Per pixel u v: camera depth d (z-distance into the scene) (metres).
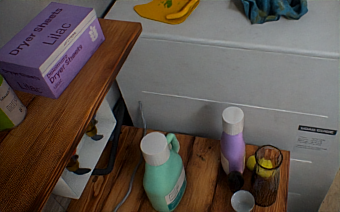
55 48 0.557
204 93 0.956
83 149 0.948
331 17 0.848
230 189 0.946
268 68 0.832
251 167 0.972
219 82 0.908
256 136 1.064
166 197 0.838
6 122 0.528
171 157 0.812
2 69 0.560
